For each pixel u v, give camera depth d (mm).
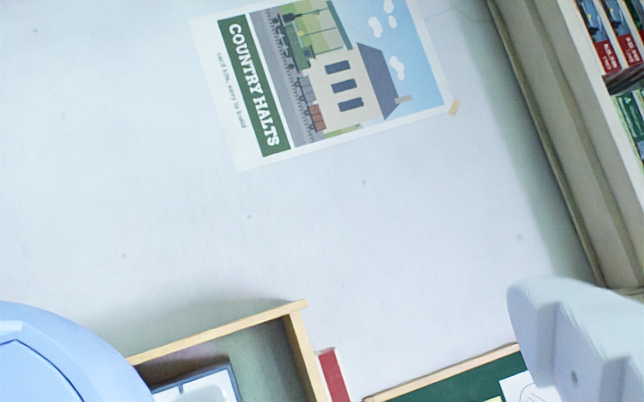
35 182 1481
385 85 1659
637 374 53
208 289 1490
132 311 1456
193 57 1598
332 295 1530
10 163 1481
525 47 1651
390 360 1520
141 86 1563
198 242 1508
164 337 1455
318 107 1619
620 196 1458
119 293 1459
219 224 1524
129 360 1200
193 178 1537
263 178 1562
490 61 1719
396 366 1519
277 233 1540
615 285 1576
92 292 1451
